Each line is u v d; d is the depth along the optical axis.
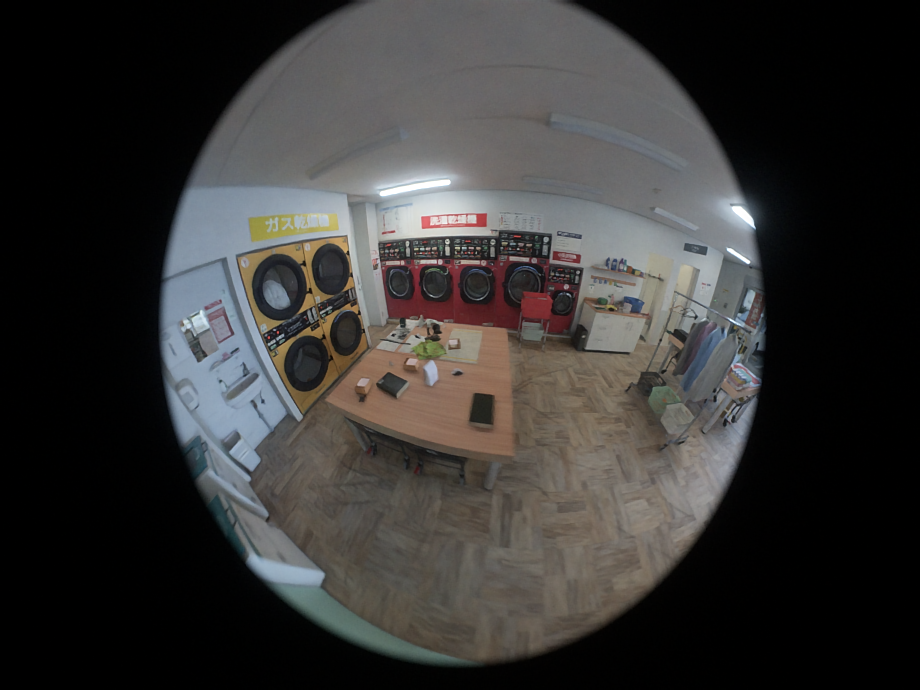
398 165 1.547
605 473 1.141
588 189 1.763
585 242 2.626
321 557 0.567
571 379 2.370
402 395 1.237
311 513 0.820
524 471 1.345
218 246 0.630
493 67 0.431
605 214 2.324
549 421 1.801
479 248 3.076
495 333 2.062
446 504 1.126
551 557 0.691
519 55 0.346
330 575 0.485
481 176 2.051
